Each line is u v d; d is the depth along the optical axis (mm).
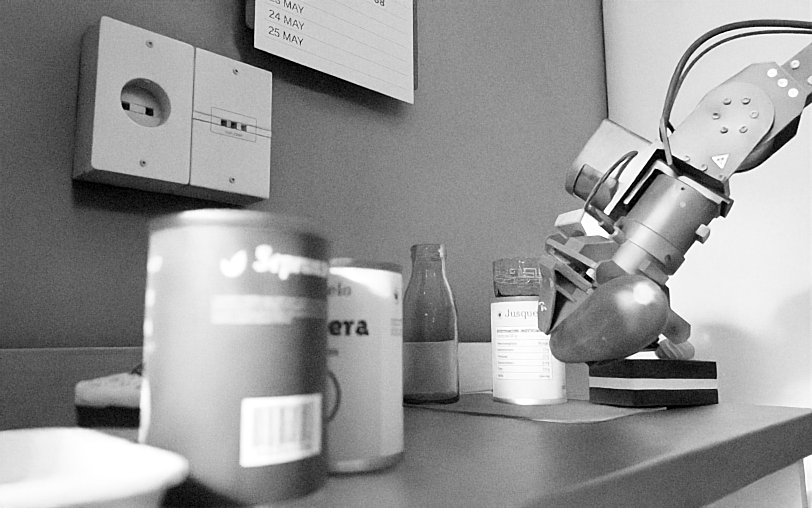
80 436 227
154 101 511
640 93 1081
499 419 500
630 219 516
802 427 511
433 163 781
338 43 658
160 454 187
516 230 891
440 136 796
